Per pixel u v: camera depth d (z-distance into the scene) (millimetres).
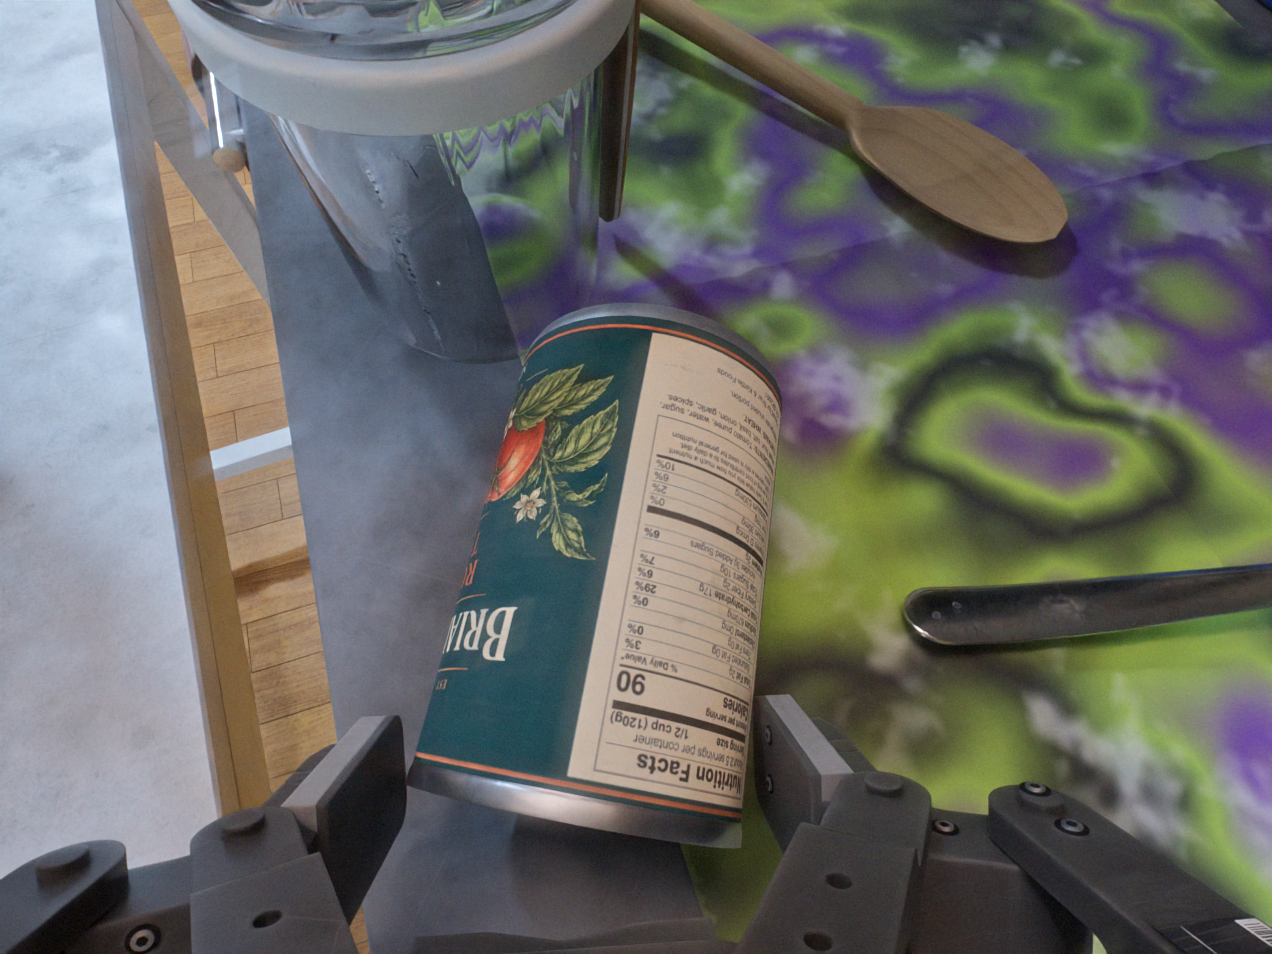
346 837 103
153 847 243
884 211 248
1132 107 276
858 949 57
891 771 170
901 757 172
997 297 233
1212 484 206
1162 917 66
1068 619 180
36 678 265
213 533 330
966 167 251
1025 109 274
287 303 225
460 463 203
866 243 240
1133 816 168
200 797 250
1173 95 280
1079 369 222
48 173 374
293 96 119
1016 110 273
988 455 208
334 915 63
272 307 225
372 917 155
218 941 60
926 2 301
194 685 266
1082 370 221
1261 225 251
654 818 108
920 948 87
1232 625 188
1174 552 197
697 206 247
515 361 218
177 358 363
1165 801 169
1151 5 305
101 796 249
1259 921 65
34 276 345
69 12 430
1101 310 232
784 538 195
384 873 159
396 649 180
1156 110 276
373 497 198
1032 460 208
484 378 215
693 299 228
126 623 275
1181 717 178
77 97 399
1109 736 175
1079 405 216
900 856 69
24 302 338
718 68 279
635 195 248
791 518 198
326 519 194
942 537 197
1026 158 248
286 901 66
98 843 86
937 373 220
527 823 164
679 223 243
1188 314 233
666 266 235
